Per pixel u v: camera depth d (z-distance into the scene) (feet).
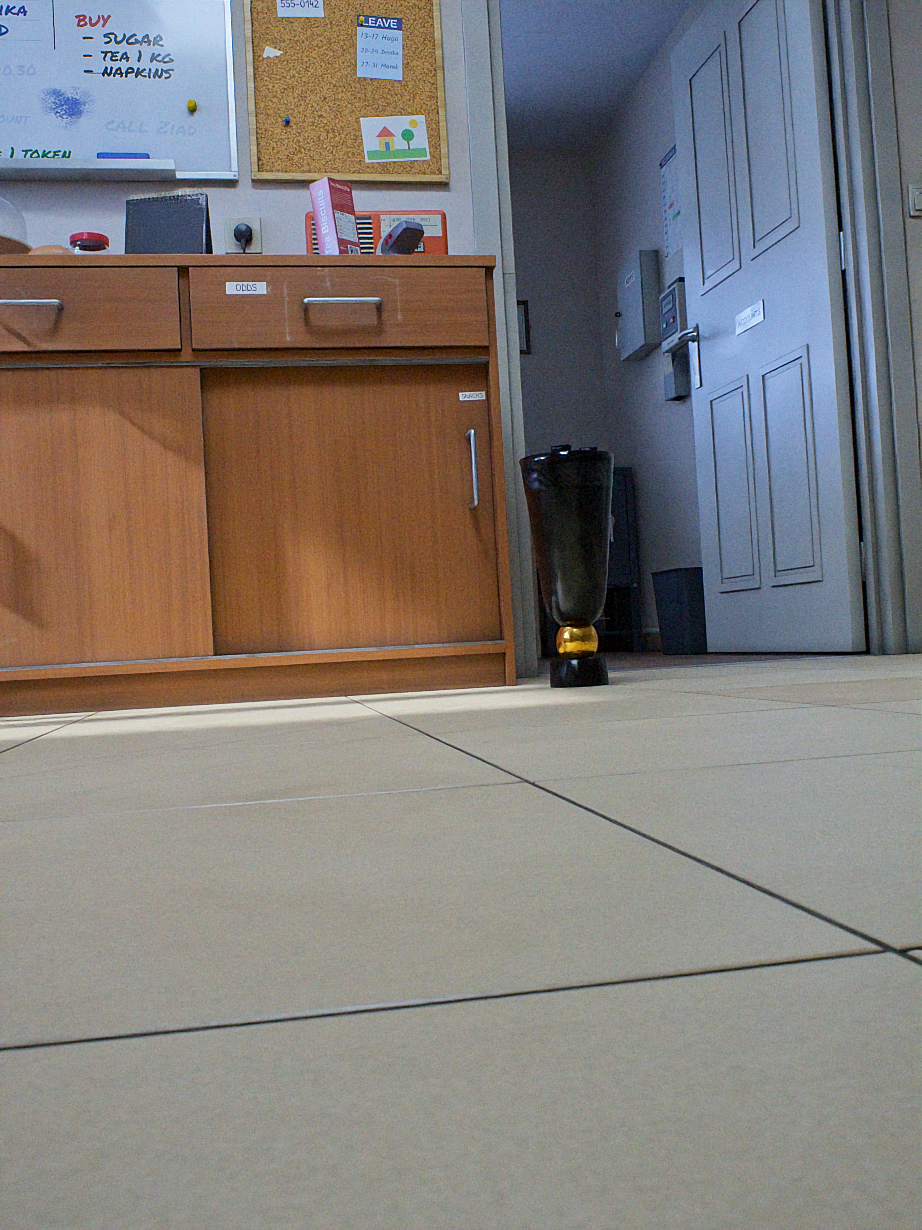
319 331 7.427
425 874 1.634
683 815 2.023
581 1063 0.880
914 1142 0.712
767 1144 0.723
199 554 7.318
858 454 9.979
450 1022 0.992
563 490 6.901
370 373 7.624
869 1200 0.644
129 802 2.620
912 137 9.745
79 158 8.471
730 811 2.037
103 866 1.829
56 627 7.150
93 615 7.191
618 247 17.193
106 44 8.529
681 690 6.002
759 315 11.255
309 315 7.418
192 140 8.622
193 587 7.305
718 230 12.012
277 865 1.762
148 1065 0.924
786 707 4.399
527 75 15.686
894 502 9.629
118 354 7.240
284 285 7.395
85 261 7.172
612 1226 0.633
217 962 1.225
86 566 7.192
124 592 7.229
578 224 18.185
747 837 1.779
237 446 7.456
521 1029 0.964
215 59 8.670
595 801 2.252
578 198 18.197
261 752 3.726
